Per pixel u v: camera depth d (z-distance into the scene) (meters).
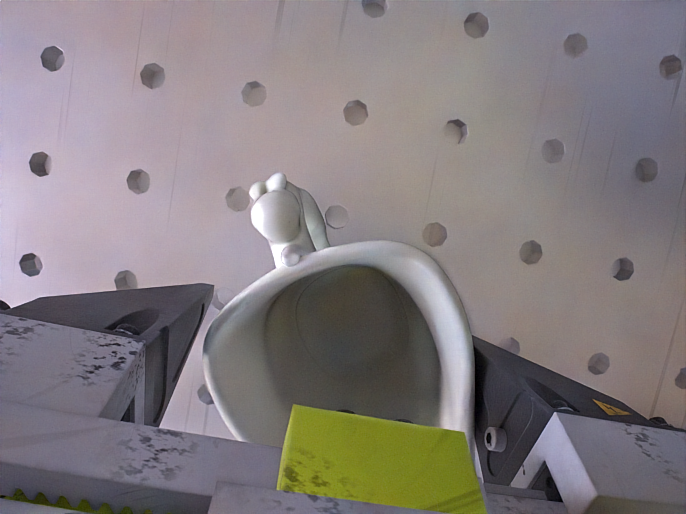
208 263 0.229
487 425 0.129
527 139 0.224
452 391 0.142
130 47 0.216
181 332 0.119
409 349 0.218
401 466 0.063
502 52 0.219
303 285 0.210
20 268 0.229
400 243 0.131
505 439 0.117
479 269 0.231
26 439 0.064
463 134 0.232
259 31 0.216
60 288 0.230
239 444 0.072
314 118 0.222
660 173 0.227
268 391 0.156
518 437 0.112
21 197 0.224
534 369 0.134
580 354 0.238
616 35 0.218
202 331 0.234
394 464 0.063
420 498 0.060
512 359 0.141
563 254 0.231
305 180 0.225
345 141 0.223
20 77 0.217
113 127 0.221
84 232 0.227
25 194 0.224
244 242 0.228
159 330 0.100
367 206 0.227
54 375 0.076
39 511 0.057
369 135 0.223
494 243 0.230
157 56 0.217
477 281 0.232
